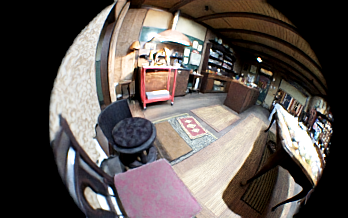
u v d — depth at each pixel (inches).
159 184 16.05
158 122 61.64
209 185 32.00
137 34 47.54
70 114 4.85
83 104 11.17
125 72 66.70
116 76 62.14
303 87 71.94
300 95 89.83
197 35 84.74
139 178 15.87
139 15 29.86
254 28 41.26
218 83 152.65
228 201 25.33
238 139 61.28
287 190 20.12
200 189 30.09
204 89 134.30
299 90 88.29
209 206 23.68
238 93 94.95
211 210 22.10
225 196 27.52
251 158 47.05
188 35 78.88
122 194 10.98
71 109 4.96
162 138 50.05
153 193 13.84
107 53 31.80
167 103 88.05
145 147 25.37
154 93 72.13
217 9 32.54
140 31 46.64
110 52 33.84
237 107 101.08
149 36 56.78
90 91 15.97
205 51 108.77
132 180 14.77
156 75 74.11
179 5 29.79
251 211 18.56
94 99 19.09
